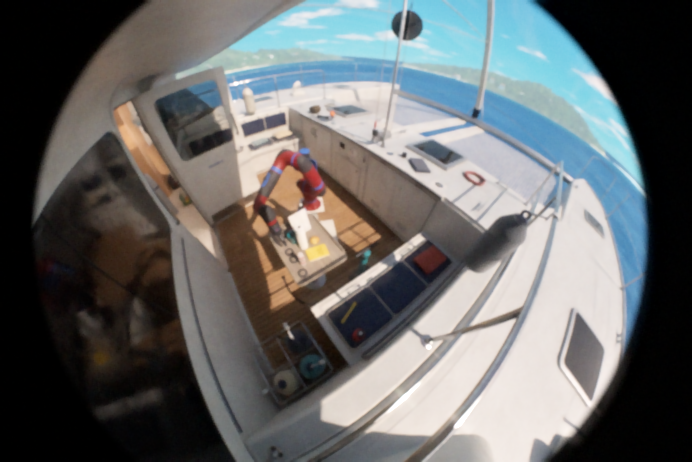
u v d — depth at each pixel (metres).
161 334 0.497
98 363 0.188
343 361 1.501
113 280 0.367
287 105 3.100
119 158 0.552
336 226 2.458
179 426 0.300
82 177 0.298
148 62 0.358
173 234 1.031
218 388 0.656
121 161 0.568
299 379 1.180
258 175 3.190
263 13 0.313
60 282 0.166
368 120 2.543
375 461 0.474
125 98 0.738
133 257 0.521
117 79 0.339
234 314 1.482
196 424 0.367
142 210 0.704
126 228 0.526
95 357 0.189
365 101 4.328
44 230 0.140
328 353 1.542
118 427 0.133
